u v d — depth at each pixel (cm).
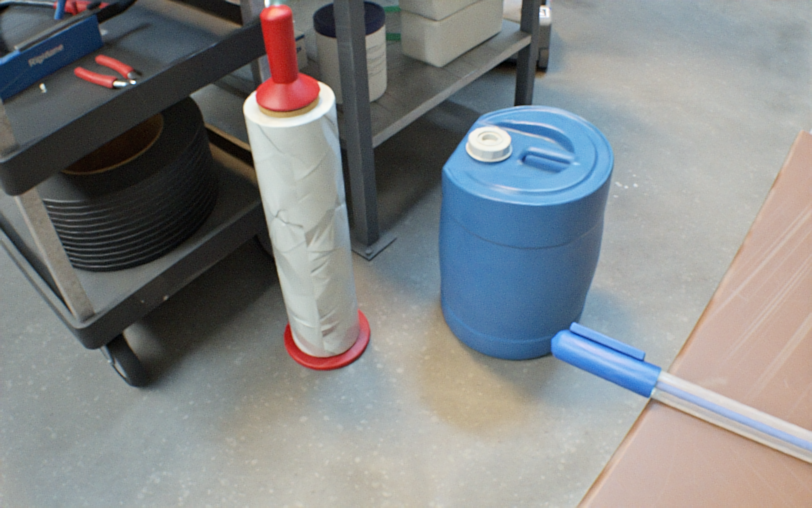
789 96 172.4
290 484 94.3
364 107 110.4
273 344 113.8
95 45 96.2
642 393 18.6
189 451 98.2
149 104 84.0
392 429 101.1
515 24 149.2
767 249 23.1
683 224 133.5
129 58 94.4
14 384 106.6
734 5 219.6
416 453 97.9
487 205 89.1
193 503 91.6
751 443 17.3
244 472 95.7
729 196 139.8
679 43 194.5
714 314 20.9
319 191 87.3
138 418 102.5
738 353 19.7
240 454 98.0
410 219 136.7
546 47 174.9
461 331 110.0
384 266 127.0
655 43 194.1
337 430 101.1
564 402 103.6
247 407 104.3
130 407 104.0
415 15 129.9
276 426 101.7
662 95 171.2
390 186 144.7
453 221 97.5
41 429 100.0
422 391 106.1
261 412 103.6
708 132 158.3
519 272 94.8
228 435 100.4
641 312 116.6
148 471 95.3
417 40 132.7
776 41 198.9
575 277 98.0
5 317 118.5
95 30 95.0
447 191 95.7
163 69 83.6
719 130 159.0
